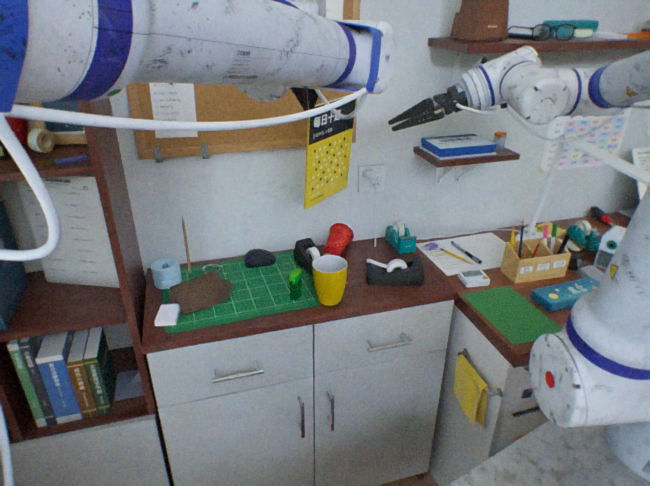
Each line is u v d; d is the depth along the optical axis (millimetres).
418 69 1375
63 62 266
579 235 1574
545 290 1297
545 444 956
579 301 793
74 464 1221
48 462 1195
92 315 1115
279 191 1419
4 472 443
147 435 1247
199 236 1409
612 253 1495
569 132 1625
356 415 1383
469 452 1392
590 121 1630
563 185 1722
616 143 1705
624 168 1260
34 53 247
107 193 968
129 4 287
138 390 1311
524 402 1198
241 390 1218
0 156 972
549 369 838
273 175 1391
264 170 1377
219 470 1322
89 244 1171
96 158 933
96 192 1102
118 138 1228
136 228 1345
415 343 1322
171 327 1134
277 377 1234
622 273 683
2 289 1070
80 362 1149
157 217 1348
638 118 1685
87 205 1121
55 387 1160
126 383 1334
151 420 1229
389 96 1386
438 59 1379
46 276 1234
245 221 1430
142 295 1285
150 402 1228
